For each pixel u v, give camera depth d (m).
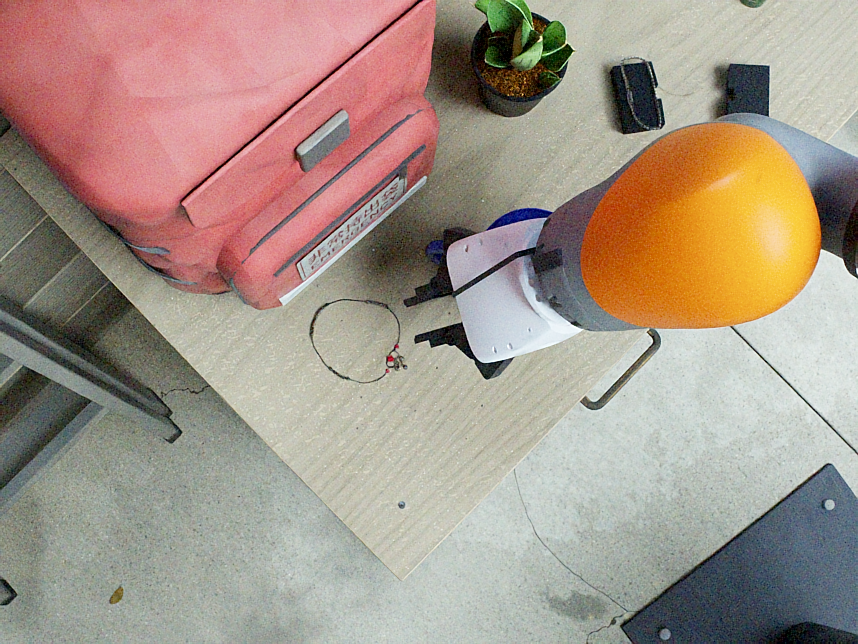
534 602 1.801
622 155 1.086
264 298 0.941
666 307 0.699
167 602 1.788
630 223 0.689
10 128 1.077
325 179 0.869
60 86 0.673
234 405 1.041
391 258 1.065
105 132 0.667
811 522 1.817
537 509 1.824
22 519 1.802
